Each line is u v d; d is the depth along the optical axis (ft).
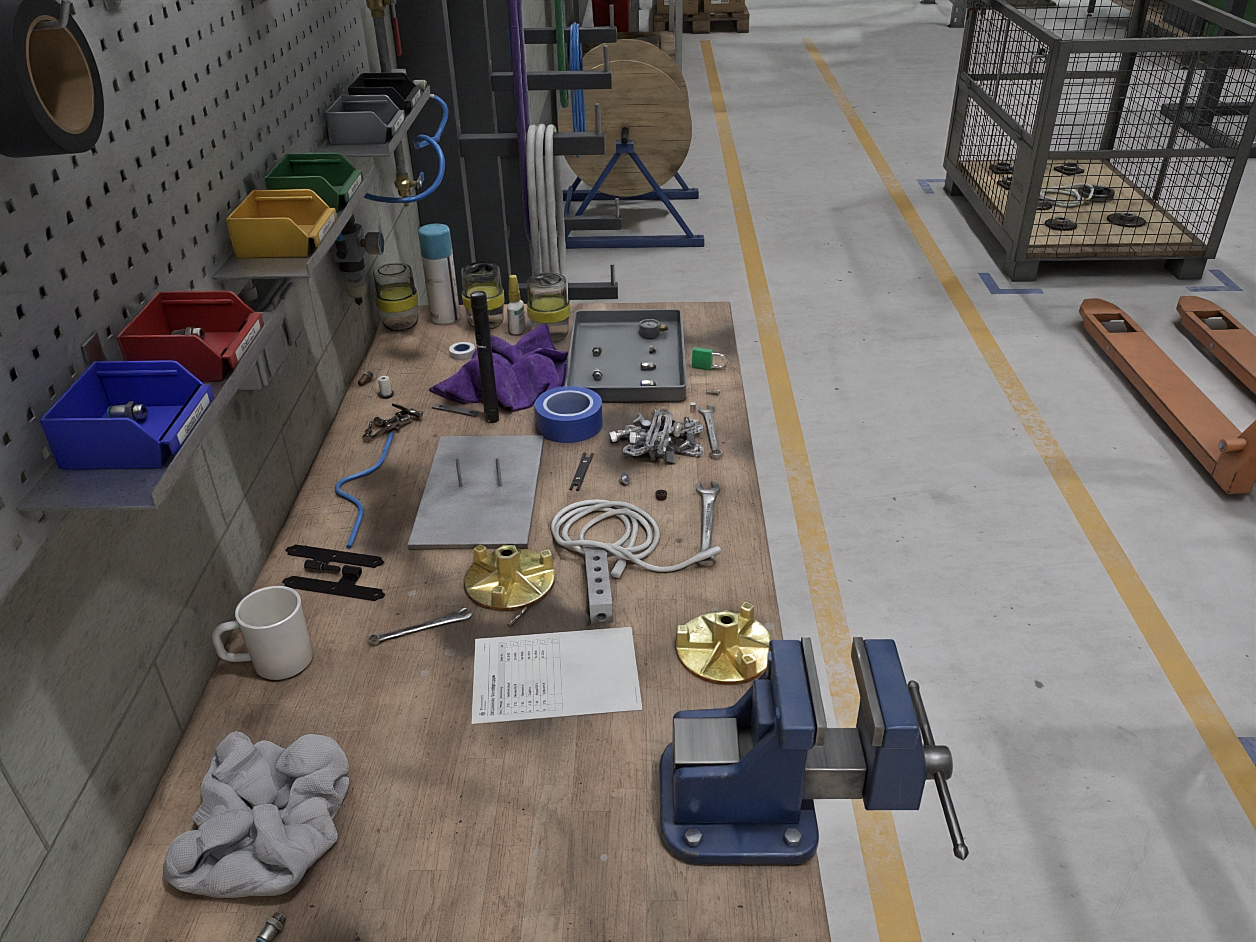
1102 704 7.857
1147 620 8.606
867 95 22.350
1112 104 16.690
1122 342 12.109
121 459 2.828
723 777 3.448
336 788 3.790
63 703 3.254
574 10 24.475
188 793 3.824
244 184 4.281
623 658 4.353
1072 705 7.855
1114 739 7.575
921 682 8.083
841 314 13.504
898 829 6.975
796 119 20.954
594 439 5.785
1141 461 10.549
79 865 3.336
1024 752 7.493
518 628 4.523
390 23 7.465
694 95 22.647
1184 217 16.079
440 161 6.001
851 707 7.882
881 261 14.909
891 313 13.498
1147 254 13.929
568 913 3.391
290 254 4.066
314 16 5.204
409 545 4.984
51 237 2.907
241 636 4.518
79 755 3.342
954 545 9.484
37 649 3.119
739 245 15.518
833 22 28.712
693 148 19.506
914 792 3.487
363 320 6.693
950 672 8.165
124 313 3.653
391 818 3.714
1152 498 10.020
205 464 4.305
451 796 3.788
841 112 21.305
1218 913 6.421
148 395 3.086
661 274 14.690
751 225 16.176
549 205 8.024
